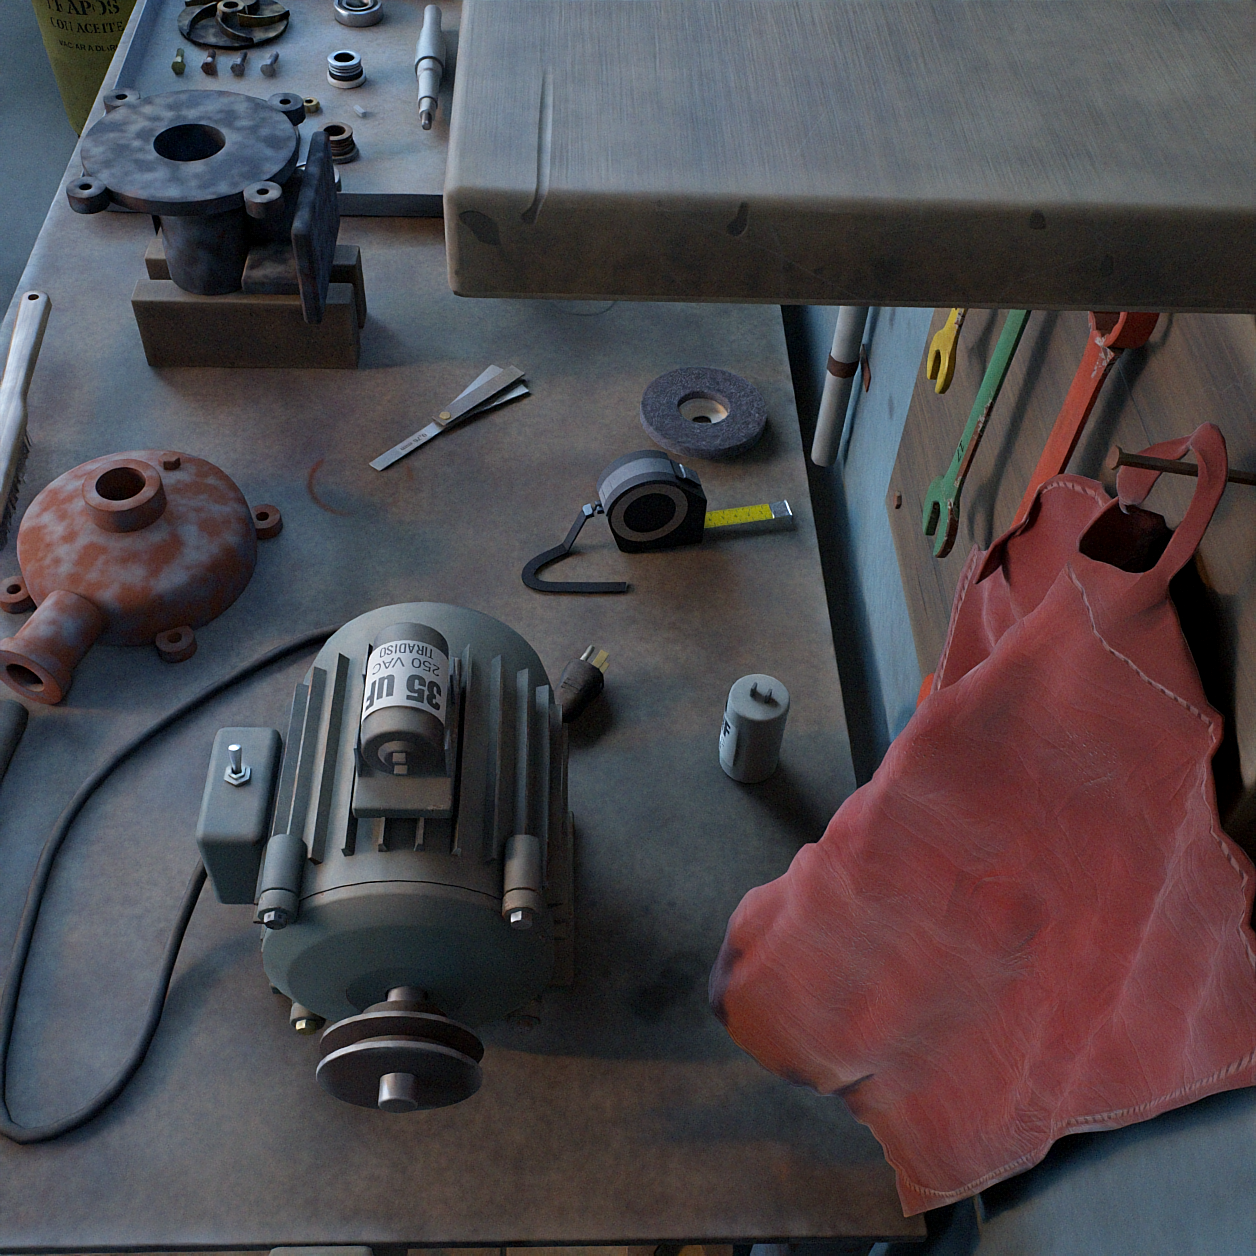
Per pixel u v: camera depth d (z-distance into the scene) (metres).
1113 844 0.486
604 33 0.303
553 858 0.737
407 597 1.002
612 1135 0.759
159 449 1.089
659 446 1.117
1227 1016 0.422
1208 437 0.400
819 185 0.269
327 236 1.111
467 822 0.698
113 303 1.203
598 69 0.293
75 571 0.940
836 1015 0.673
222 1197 0.729
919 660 0.795
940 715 0.508
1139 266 0.278
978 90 0.295
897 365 0.943
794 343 1.349
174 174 1.018
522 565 1.027
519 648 0.795
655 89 0.289
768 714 0.863
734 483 1.094
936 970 0.603
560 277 0.276
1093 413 0.542
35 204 2.767
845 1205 0.741
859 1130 0.767
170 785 0.890
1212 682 0.442
